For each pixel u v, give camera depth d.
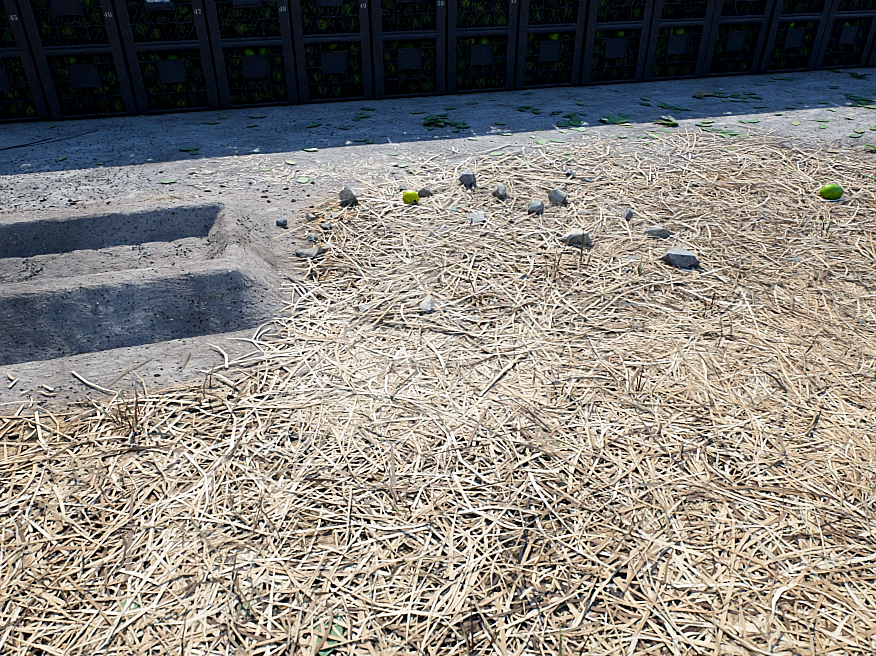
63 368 1.439
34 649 0.898
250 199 2.245
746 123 3.009
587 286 1.710
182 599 0.955
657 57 3.651
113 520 1.079
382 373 1.411
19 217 1.873
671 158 2.592
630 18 3.491
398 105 3.277
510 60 3.444
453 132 2.890
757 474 1.162
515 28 3.368
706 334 1.548
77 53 2.939
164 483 1.146
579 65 3.559
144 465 1.185
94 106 3.068
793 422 1.277
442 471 1.170
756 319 1.586
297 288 1.721
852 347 1.488
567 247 1.908
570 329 1.557
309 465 1.179
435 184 2.315
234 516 1.085
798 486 1.140
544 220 2.097
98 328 1.511
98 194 2.291
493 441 1.236
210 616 0.939
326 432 1.257
